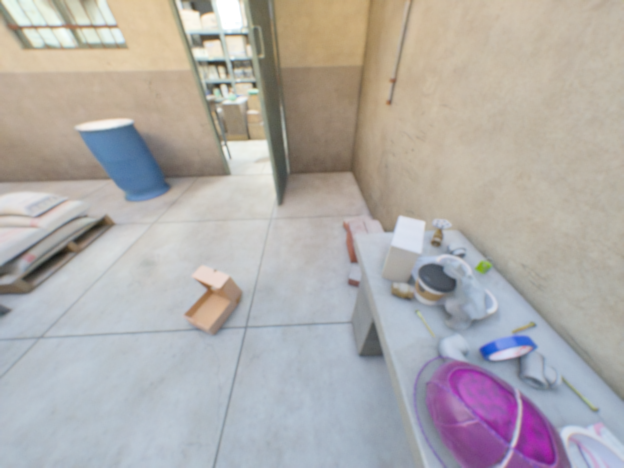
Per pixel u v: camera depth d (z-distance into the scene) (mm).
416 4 1032
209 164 2610
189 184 2538
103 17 1746
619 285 386
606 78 393
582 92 427
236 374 945
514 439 259
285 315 1163
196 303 1159
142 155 2057
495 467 264
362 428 795
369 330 784
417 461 351
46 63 1916
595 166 411
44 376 958
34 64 1918
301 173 2742
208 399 875
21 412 860
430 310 532
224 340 1063
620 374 390
